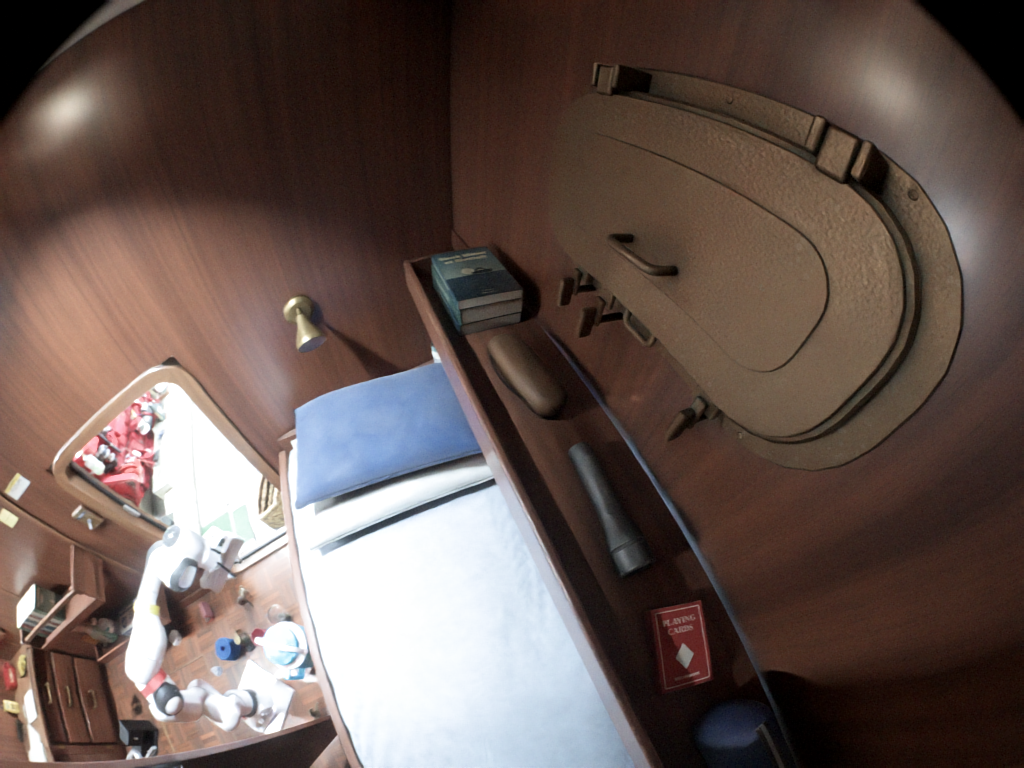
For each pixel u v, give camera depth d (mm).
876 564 160
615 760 621
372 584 811
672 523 395
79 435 423
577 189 286
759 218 144
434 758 610
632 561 328
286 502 948
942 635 94
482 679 717
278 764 570
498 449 379
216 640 1138
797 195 113
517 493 355
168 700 482
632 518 396
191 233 403
